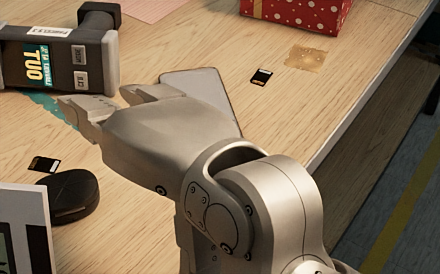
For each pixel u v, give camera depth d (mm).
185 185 291
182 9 790
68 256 446
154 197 502
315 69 664
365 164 1379
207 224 276
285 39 721
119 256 447
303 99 617
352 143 1446
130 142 319
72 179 485
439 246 1401
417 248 1402
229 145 296
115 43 601
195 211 284
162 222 478
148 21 761
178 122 336
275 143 559
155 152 310
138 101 423
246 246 258
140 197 502
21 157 545
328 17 709
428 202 1534
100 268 437
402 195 1562
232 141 300
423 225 1465
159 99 397
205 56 691
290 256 261
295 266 260
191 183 288
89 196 471
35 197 329
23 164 537
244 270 266
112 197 502
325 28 721
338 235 1198
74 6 804
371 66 668
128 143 320
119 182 518
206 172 286
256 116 595
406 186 1591
